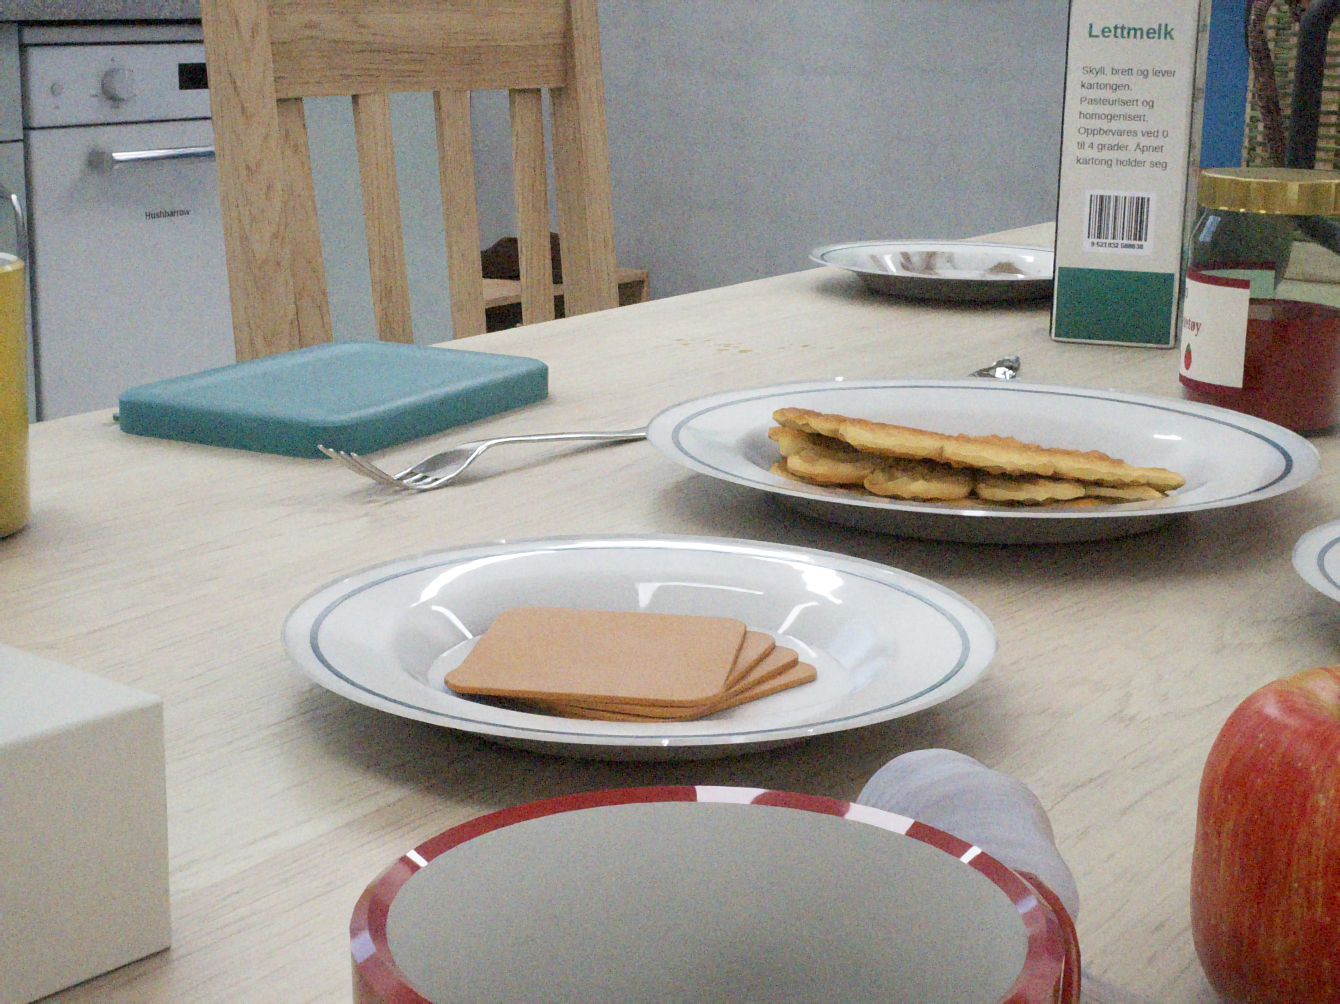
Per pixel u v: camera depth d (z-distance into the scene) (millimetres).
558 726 545
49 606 701
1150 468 843
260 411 933
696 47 4370
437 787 553
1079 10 1207
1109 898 494
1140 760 581
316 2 1679
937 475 815
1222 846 423
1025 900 255
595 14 1906
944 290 1390
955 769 405
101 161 2795
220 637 672
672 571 695
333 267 3227
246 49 1616
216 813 533
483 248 4463
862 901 281
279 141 1644
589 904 285
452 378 1025
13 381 771
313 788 550
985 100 4054
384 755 574
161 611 698
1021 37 3993
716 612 682
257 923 472
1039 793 556
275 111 1640
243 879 495
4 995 427
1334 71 1497
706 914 289
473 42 1822
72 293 2815
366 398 973
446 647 646
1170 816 543
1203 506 757
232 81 1615
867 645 636
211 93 1632
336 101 3182
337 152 3199
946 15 4065
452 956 271
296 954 458
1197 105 1225
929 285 1389
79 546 774
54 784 428
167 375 2974
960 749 587
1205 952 431
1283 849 408
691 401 930
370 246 1759
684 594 688
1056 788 560
